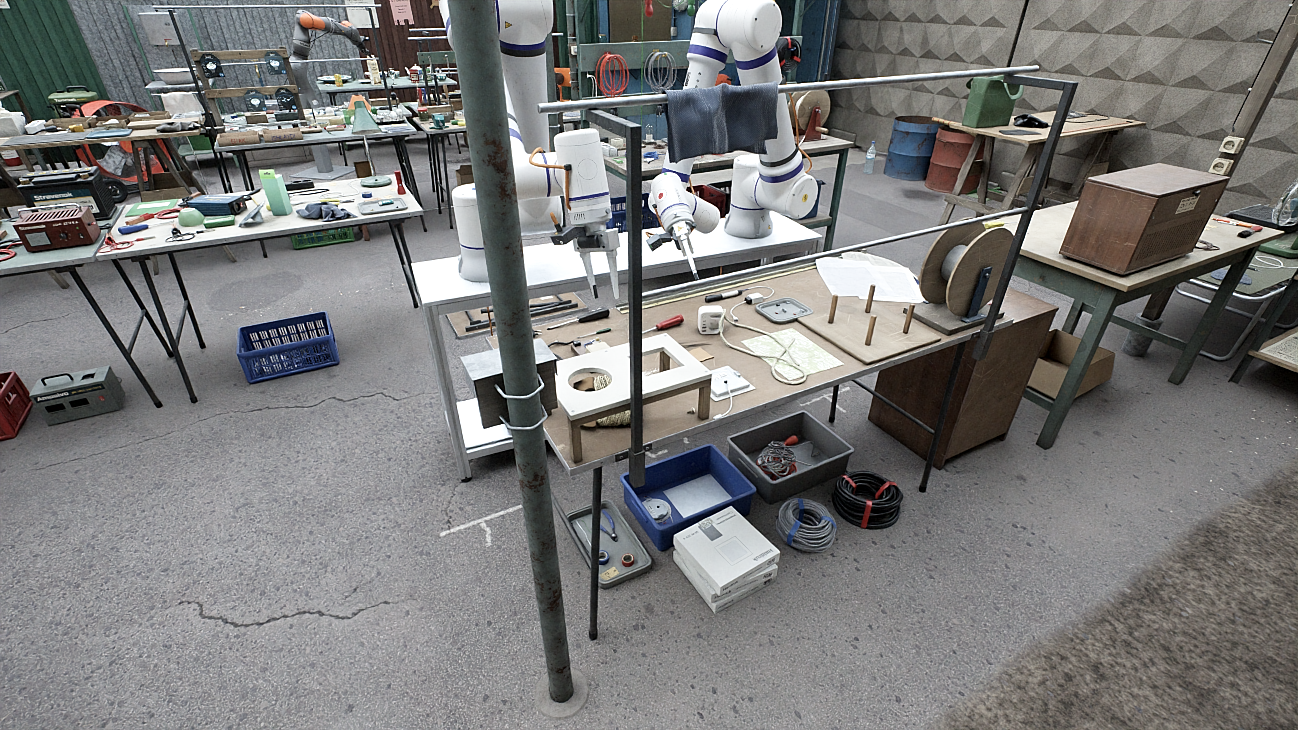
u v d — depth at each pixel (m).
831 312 1.789
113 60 5.927
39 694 1.623
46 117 5.906
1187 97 4.356
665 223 1.885
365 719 1.573
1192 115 4.353
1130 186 2.021
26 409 2.663
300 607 1.854
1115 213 2.064
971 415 2.299
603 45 3.389
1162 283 2.305
